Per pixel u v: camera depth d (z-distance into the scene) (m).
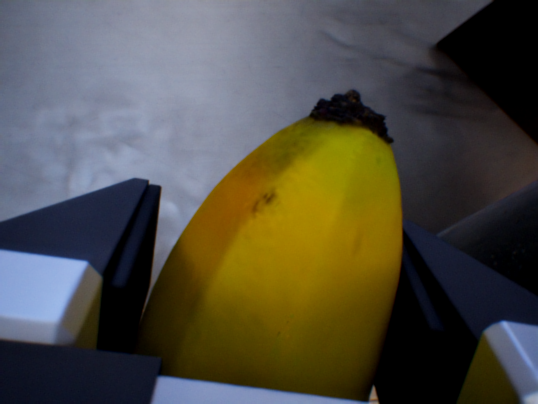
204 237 0.076
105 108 0.196
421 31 0.233
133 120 0.198
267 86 0.212
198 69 0.207
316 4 0.223
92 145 0.193
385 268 0.076
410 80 0.228
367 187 0.074
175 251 0.080
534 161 0.237
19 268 0.053
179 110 0.203
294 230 0.071
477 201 0.228
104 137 0.195
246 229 0.072
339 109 0.078
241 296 0.071
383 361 0.084
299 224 0.071
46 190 0.187
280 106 0.213
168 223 0.196
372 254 0.074
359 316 0.074
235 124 0.207
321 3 0.223
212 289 0.072
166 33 0.206
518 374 0.053
